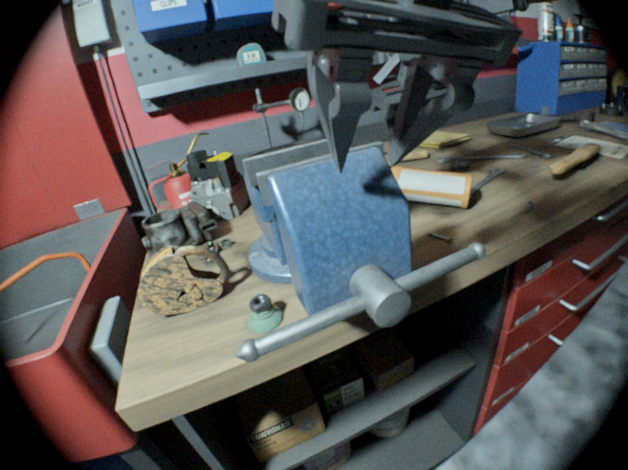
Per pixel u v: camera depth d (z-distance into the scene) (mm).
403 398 656
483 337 653
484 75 1151
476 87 1157
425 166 747
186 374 291
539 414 221
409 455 847
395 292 222
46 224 714
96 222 755
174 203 704
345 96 151
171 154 829
